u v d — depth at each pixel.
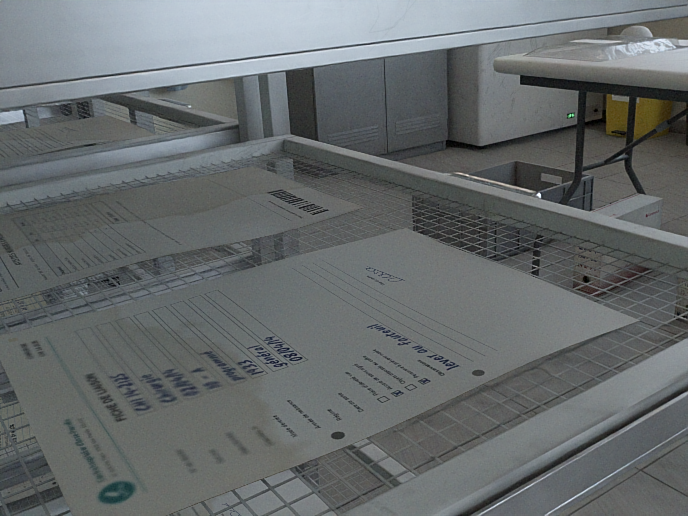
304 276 0.492
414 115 4.254
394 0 0.187
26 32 0.142
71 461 0.314
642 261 0.495
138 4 0.152
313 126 3.934
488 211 0.611
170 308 0.461
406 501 0.265
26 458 0.927
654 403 0.324
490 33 0.208
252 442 0.322
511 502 0.272
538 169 3.162
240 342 0.412
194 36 0.160
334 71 3.878
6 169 0.821
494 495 0.275
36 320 0.883
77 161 0.862
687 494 1.517
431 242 0.547
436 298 0.451
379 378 0.369
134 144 0.901
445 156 4.336
